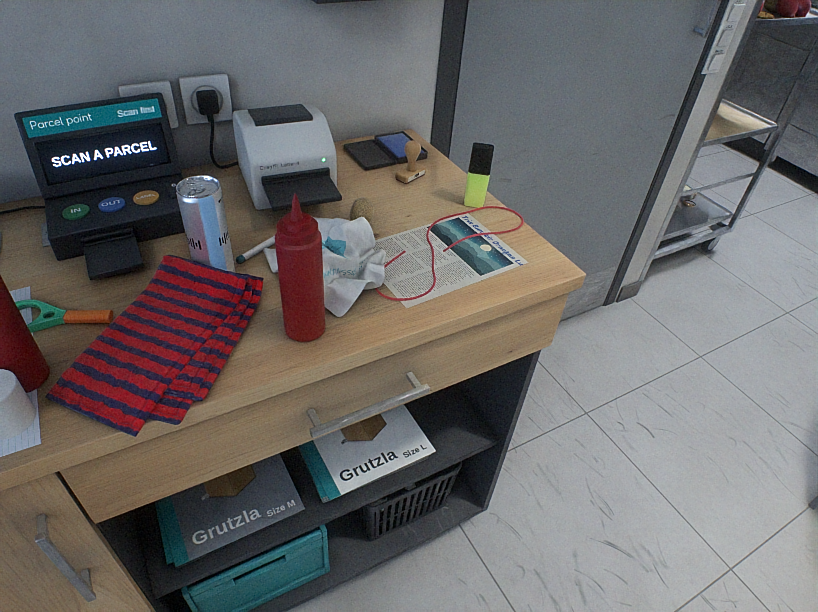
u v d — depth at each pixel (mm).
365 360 746
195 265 763
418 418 1293
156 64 921
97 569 767
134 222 844
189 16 900
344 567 1306
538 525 1535
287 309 699
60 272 804
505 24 1210
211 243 750
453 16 1132
